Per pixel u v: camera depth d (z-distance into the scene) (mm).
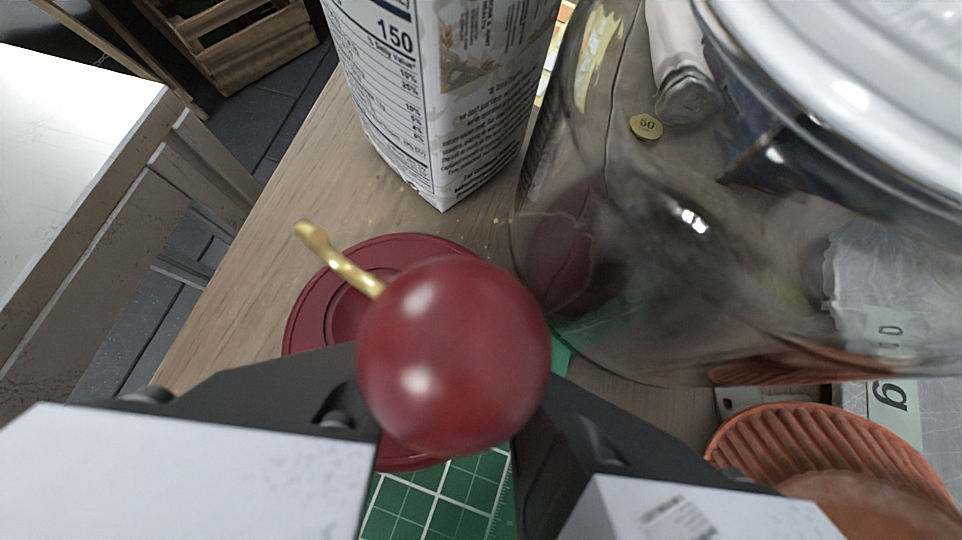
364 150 219
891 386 171
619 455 69
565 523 62
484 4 106
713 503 58
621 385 181
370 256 172
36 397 167
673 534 51
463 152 165
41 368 166
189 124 205
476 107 143
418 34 106
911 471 113
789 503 62
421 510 155
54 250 158
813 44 51
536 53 147
